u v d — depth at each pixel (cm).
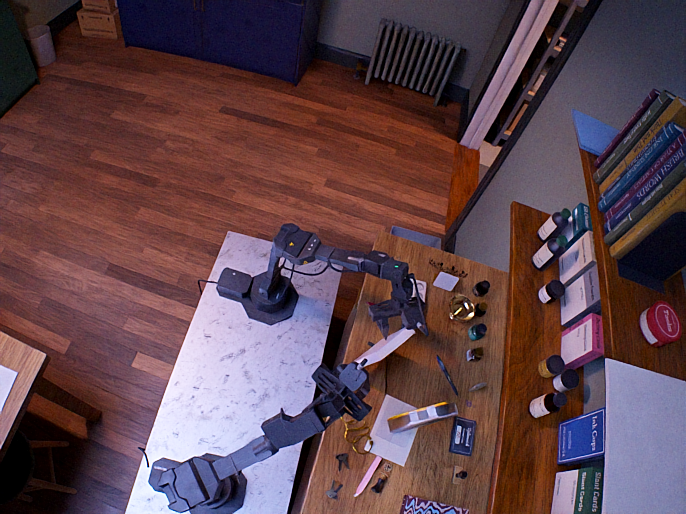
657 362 55.5
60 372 186.4
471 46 310.3
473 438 116.5
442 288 143.4
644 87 91.9
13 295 200.8
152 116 287.5
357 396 89.6
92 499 159.5
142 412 185.7
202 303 146.6
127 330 205.2
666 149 55.0
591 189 74.3
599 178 73.5
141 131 278.1
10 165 244.8
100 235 230.5
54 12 316.5
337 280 160.8
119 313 208.9
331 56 351.0
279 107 312.4
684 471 45.8
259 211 258.3
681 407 51.1
